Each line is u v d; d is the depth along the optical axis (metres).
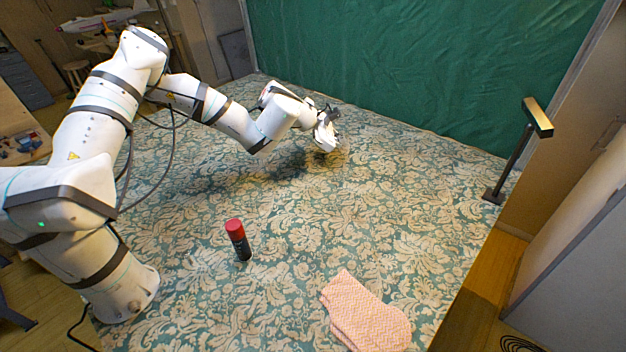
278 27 1.559
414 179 1.030
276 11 1.506
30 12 3.374
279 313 0.690
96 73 0.590
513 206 1.739
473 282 1.620
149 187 1.064
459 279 0.735
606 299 1.035
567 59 0.821
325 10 1.293
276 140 0.909
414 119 1.277
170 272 0.789
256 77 1.828
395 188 0.999
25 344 1.479
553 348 1.329
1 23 3.239
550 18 0.802
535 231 1.736
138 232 0.903
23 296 1.684
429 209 0.919
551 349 1.341
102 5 4.134
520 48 0.884
